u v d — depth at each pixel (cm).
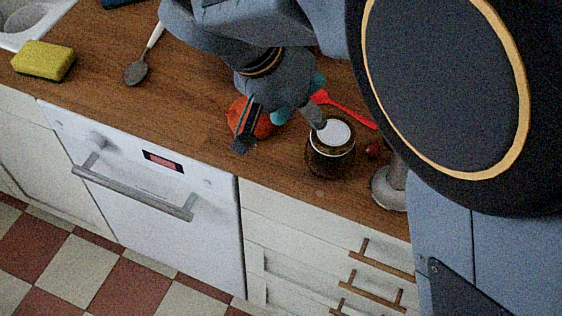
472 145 14.6
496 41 12.4
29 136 123.2
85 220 160.5
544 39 11.4
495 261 18.7
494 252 18.5
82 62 97.6
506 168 14.1
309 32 25.7
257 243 113.1
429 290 24.3
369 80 18.4
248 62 48.2
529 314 18.3
